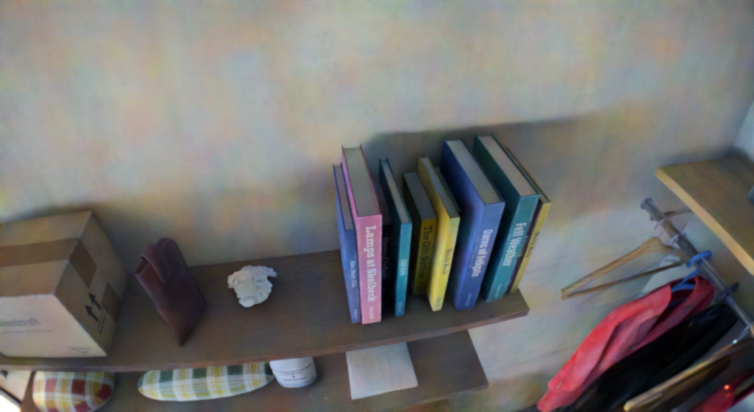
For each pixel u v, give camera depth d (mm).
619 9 530
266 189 620
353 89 543
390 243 547
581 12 525
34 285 414
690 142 770
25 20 363
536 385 1595
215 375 751
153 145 526
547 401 1007
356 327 590
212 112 517
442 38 518
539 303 1064
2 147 454
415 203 556
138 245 637
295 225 682
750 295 776
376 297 556
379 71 533
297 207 657
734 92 698
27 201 524
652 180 823
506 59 557
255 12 446
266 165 592
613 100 646
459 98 586
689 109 701
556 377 909
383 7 476
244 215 645
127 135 505
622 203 850
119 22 407
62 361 492
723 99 705
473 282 571
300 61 500
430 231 548
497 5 500
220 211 629
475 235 506
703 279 718
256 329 580
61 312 431
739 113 747
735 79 673
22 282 416
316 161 607
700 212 616
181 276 534
